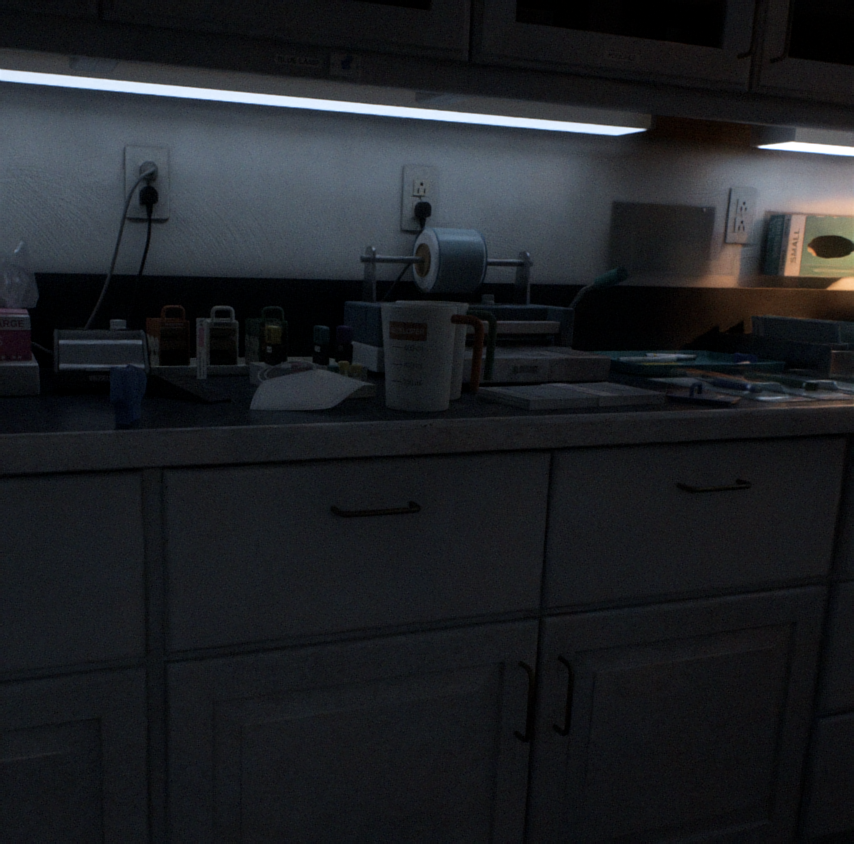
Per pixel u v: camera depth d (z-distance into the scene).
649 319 2.024
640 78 1.571
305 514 1.180
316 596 1.208
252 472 1.145
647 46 1.558
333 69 1.401
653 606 1.416
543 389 1.430
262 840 1.254
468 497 1.259
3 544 1.057
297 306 1.742
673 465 1.369
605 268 1.982
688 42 1.646
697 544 1.416
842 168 2.149
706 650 1.472
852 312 2.222
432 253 1.713
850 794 1.652
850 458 1.510
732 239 2.075
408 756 1.309
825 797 1.631
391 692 1.285
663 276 2.037
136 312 1.642
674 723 1.473
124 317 1.637
